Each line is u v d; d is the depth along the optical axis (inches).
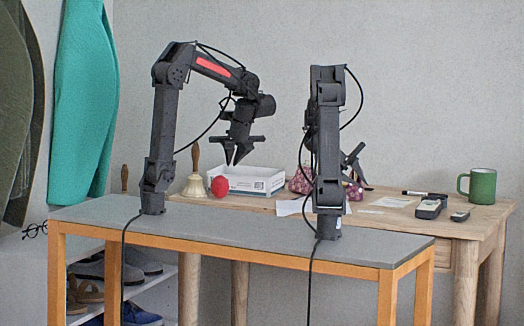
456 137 146.46
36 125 134.50
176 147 160.63
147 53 160.29
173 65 123.49
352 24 149.32
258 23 153.89
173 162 125.97
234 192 141.12
